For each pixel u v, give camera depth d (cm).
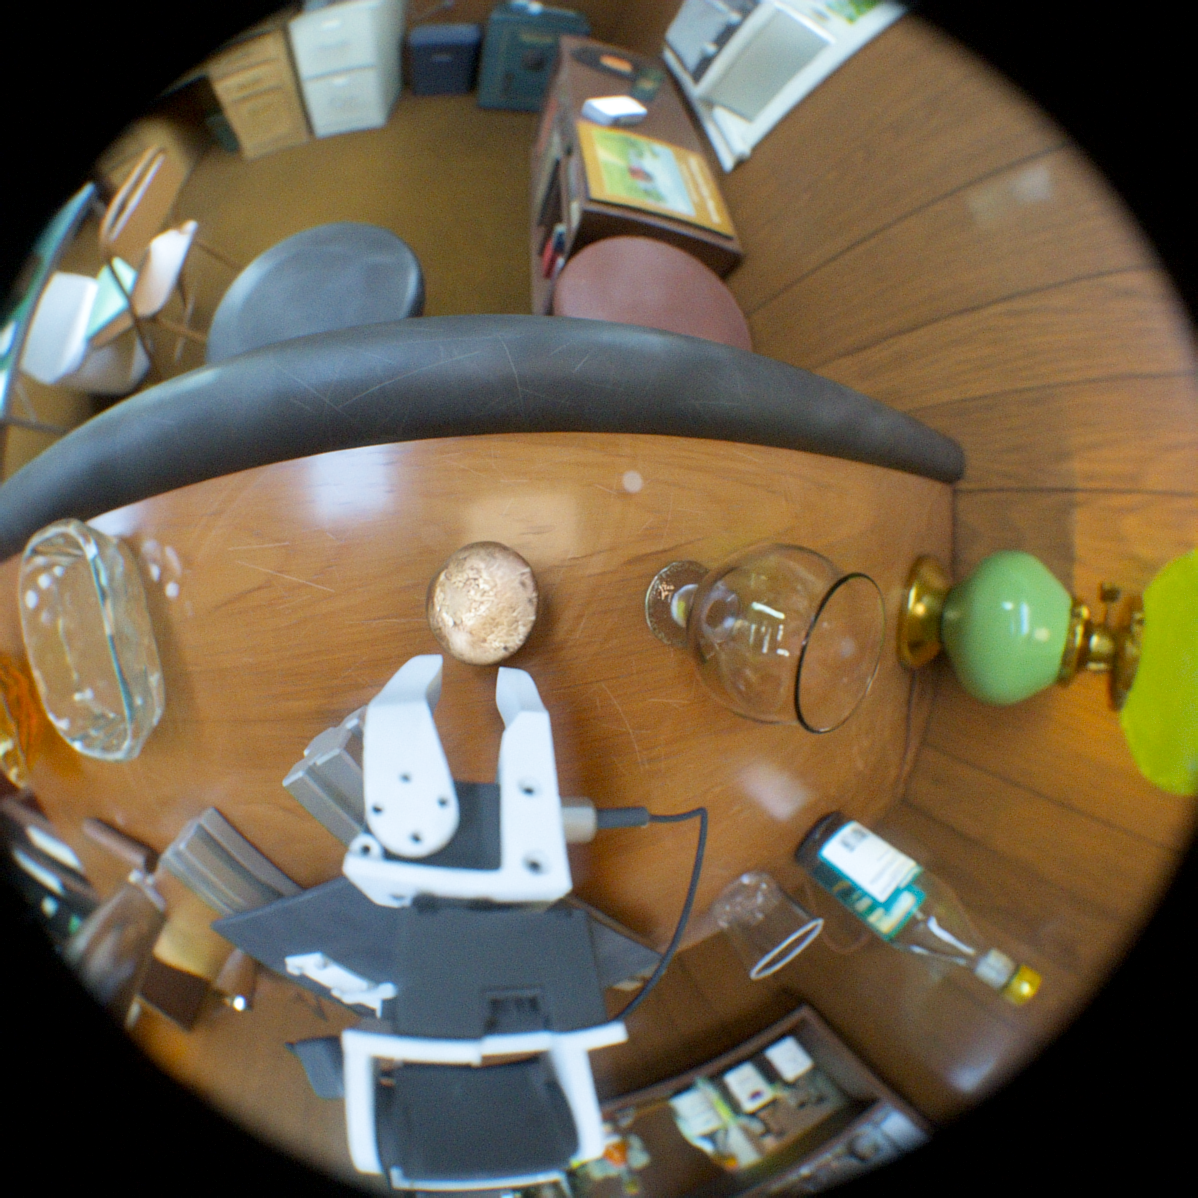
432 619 12.2
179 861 6.7
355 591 13.1
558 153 54.2
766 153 33.3
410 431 12.6
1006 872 16.0
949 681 32.0
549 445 15.0
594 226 44.8
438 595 12.0
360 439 12.0
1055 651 12.1
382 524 13.2
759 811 23.1
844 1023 27.6
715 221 45.9
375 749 5.4
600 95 33.8
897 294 28.1
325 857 13.1
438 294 91.7
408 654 14.1
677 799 19.9
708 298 43.6
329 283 27.1
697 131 44.0
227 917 7.2
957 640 20.6
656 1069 33.1
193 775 10.1
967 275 17.4
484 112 73.2
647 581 17.3
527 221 95.4
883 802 34.1
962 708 29.6
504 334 11.8
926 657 26.1
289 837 12.4
